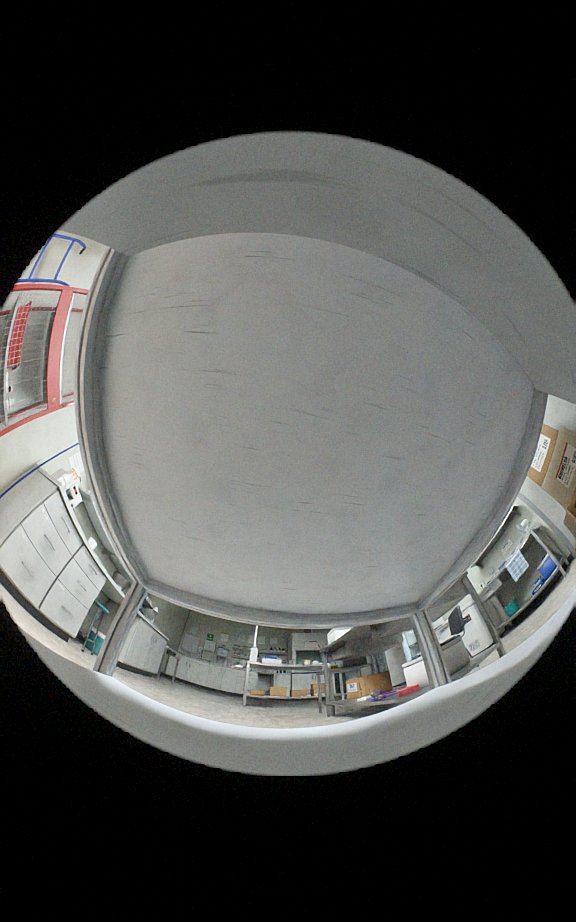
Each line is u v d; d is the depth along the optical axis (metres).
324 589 0.468
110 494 0.342
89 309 0.153
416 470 0.323
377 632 0.877
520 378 0.227
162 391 0.272
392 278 0.197
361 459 0.315
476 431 0.290
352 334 0.242
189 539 0.396
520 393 0.242
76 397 0.218
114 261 0.127
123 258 0.142
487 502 0.366
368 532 0.379
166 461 0.320
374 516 0.362
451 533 0.401
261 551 0.401
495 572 1.371
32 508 0.349
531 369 0.053
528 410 0.255
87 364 0.204
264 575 0.439
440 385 0.262
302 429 0.297
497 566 1.383
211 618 4.294
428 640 0.385
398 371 0.259
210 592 0.496
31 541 0.277
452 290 0.050
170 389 0.271
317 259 0.194
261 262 0.196
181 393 0.275
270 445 0.307
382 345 0.245
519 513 1.297
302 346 0.251
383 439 0.302
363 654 1.134
